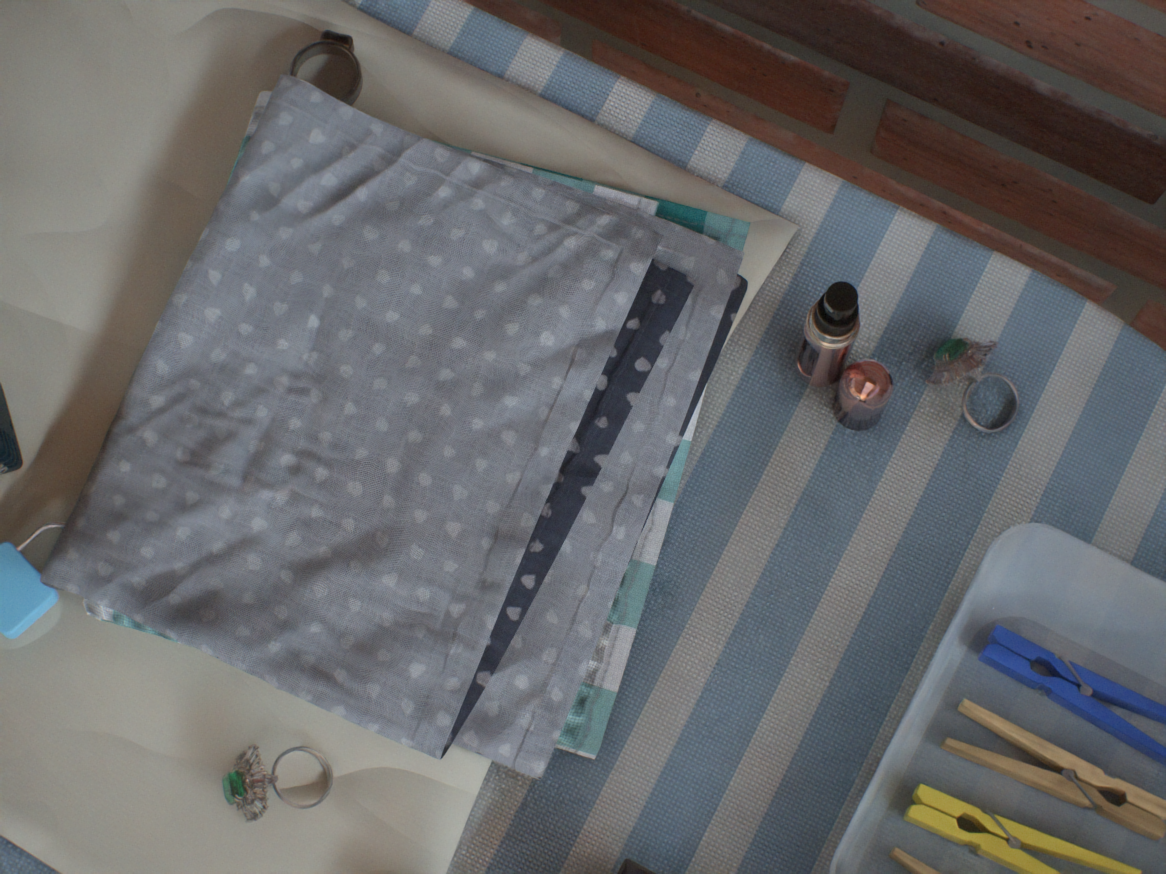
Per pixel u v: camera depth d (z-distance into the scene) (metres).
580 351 0.840
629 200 0.859
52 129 0.875
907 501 0.846
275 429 0.833
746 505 0.845
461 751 0.820
